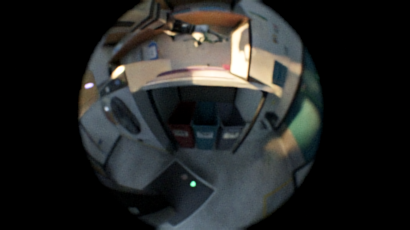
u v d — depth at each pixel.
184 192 0.361
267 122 0.918
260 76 0.767
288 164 0.416
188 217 0.164
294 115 0.564
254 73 0.764
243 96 0.991
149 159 0.763
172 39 0.580
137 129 0.486
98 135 0.373
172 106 0.947
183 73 0.510
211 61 0.769
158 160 0.777
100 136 0.417
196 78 0.351
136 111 0.407
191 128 0.719
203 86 0.975
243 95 0.982
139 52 0.604
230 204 0.331
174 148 0.878
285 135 0.727
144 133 0.578
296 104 0.518
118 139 0.861
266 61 0.616
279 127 0.901
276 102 0.939
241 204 0.295
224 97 1.040
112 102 0.323
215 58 0.742
